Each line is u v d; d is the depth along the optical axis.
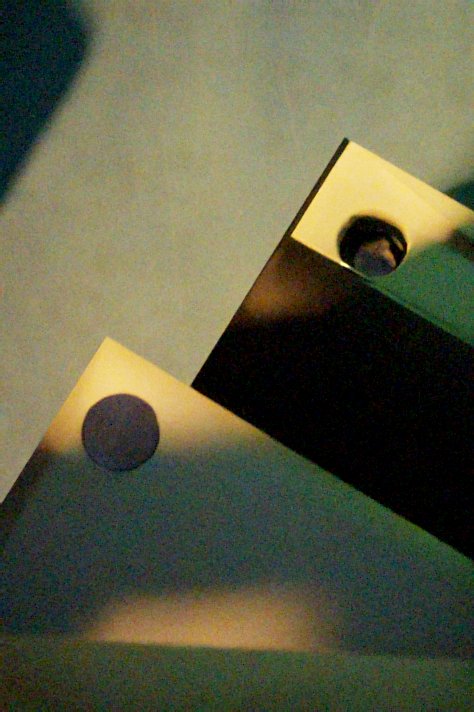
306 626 0.106
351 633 0.105
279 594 0.106
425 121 0.198
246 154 0.199
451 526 0.139
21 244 0.199
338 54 0.200
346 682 0.050
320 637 0.105
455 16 0.200
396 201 0.144
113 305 0.197
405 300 0.142
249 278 0.196
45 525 0.108
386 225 0.162
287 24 0.202
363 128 0.198
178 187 0.199
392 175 0.145
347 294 0.143
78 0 0.204
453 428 0.140
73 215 0.199
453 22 0.200
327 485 0.107
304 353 0.142
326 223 0.144
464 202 0.196
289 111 0.199
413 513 0.139
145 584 0.107
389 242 0.152
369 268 0.152
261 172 0.198
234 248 0.197
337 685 0.050
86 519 0.108
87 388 0.110
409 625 0.105
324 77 0.200
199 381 0.142
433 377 0.141
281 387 0.142
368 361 0.142
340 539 0.106
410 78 0.199
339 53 0.200
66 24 0.204
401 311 0.142
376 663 0.052
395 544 0.106
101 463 0.109
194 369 0.194
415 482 0.139
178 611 0.106
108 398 0.109
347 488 0.107
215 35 0.202
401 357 0.142
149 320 0.196
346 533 0.106
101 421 0.110
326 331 0.142
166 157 0.200
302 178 0.198
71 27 0.204
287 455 0.108
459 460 0.140
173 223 0.198
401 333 0.142
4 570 0.108
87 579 0.107
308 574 0.106
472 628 0.105
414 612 0.105
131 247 0.198
